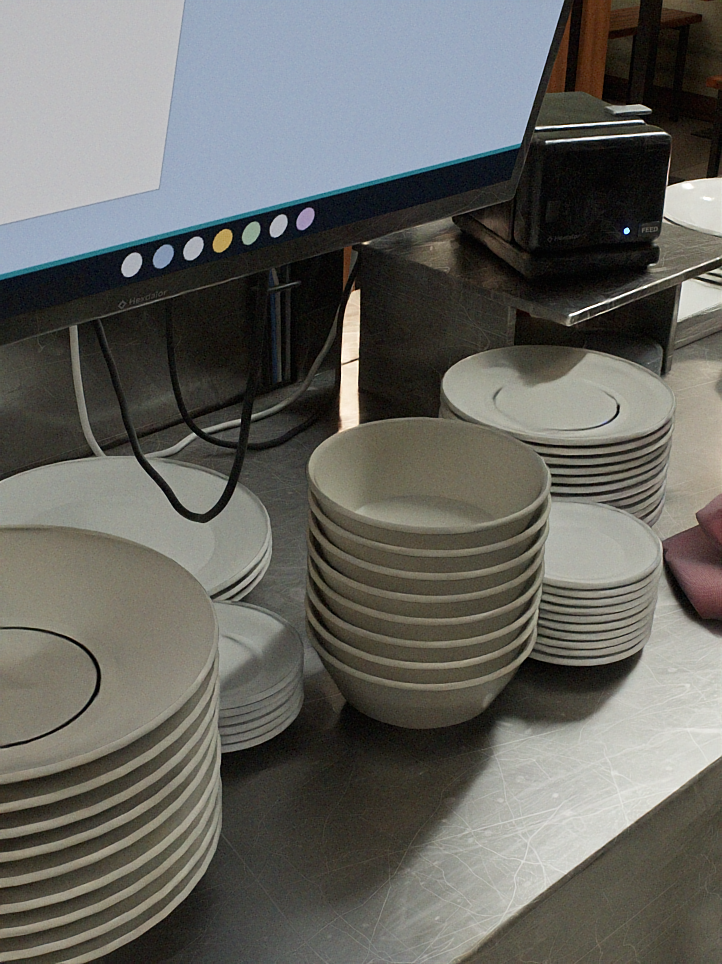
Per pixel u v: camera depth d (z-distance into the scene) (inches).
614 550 45.17
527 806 38.94
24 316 31.07
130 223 31.62
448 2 34.67
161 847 31.46
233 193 33.35
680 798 39.73
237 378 61.16
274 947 34.26
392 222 38.30
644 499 50.56
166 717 30.29
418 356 59.74
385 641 38.56
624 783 39.89
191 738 31.61
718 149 209.05
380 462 42.38
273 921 35.00
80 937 30.85
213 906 35.39
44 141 28.67
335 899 35.70
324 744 41.07
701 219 74.42
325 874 36.46
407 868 36.73
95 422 56.56
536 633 41.50
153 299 33.59
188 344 58.56
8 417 53.56
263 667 41.22
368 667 39.44
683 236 61.71
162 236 32.55
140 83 29.51
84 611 35.65
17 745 31.35
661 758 40.90
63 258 30.85
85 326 54.60
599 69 178.14
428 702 39.64
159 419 58.86
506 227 56.73
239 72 31.25
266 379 61.54
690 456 57.88
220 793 35.07
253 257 35.19
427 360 59.43
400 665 38.79
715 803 43.69
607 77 267.06
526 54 38.05
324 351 61.75
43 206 29.63
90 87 28.68
